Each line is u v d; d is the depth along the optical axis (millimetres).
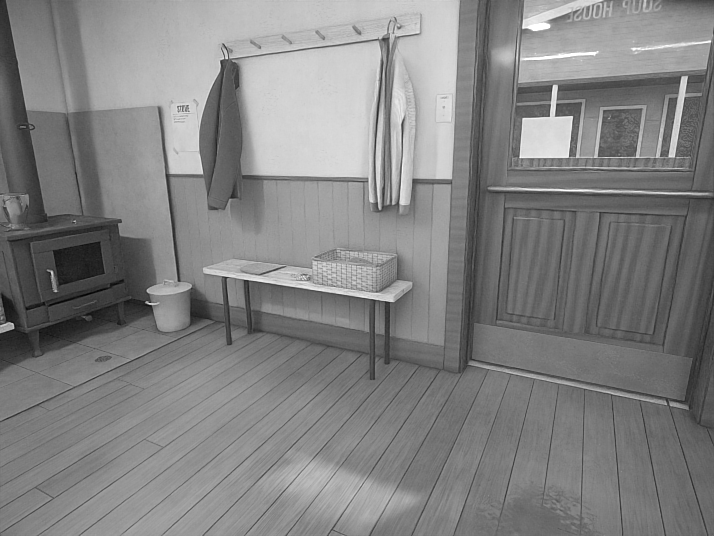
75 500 1429
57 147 3076
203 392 2062
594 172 1873
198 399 2004
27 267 2308
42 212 2615
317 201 2366
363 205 2248
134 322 2903
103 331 2763
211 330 2775
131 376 2217
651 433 1730
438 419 1835
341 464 1579
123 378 2198
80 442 1715
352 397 2006
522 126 1975
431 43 1923
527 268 2092
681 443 1670
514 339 2190
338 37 2090
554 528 1302
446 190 2036
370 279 2006
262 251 2618
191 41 2509
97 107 2994
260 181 2509
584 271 1978
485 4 1870
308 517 1353
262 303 2712
